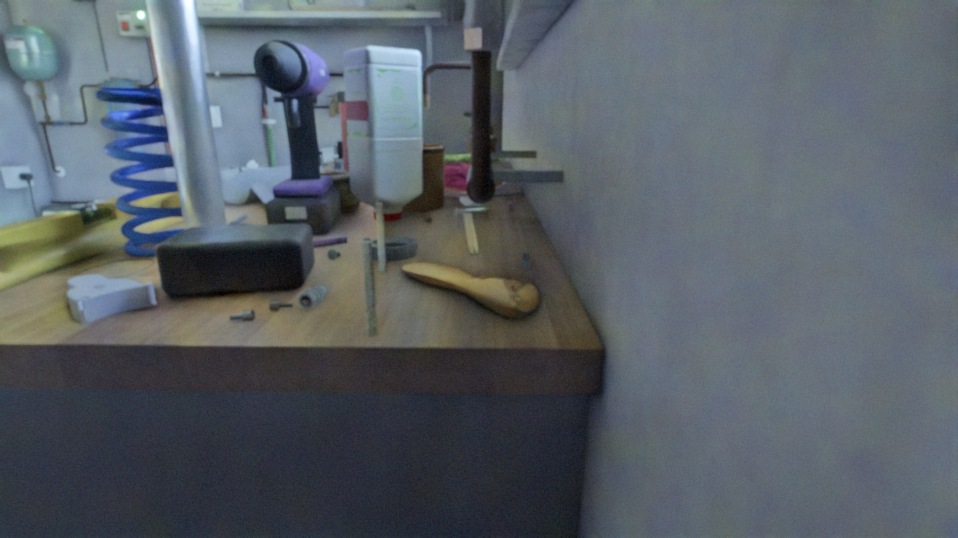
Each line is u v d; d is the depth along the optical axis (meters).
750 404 0.153
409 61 0.634
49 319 0.369
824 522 0.120
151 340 0.336
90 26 2.045
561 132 0.528
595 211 0.366
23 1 2.021
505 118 1.874
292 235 0.431
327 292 0.426
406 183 0.673
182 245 0.404
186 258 0.405
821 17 0.122
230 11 1.841
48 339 0.337
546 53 0.660
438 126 2.145
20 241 0.445
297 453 0.389
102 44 2.060
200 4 1.876
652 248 0.243
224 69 2.087
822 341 0.121
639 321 0.262
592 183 0.377
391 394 0.373
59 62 2.087
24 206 2.102
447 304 0.401
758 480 0.148
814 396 0.124
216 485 0.398
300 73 0.556
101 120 0.494
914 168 0.096
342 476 0.395
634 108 0.273
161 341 0.335
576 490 0.396
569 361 0.330
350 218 0.717
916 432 0.095
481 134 0.374
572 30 0.467
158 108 0.543
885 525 0.102
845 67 0.114
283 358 0.332
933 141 0.092
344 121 0.819
